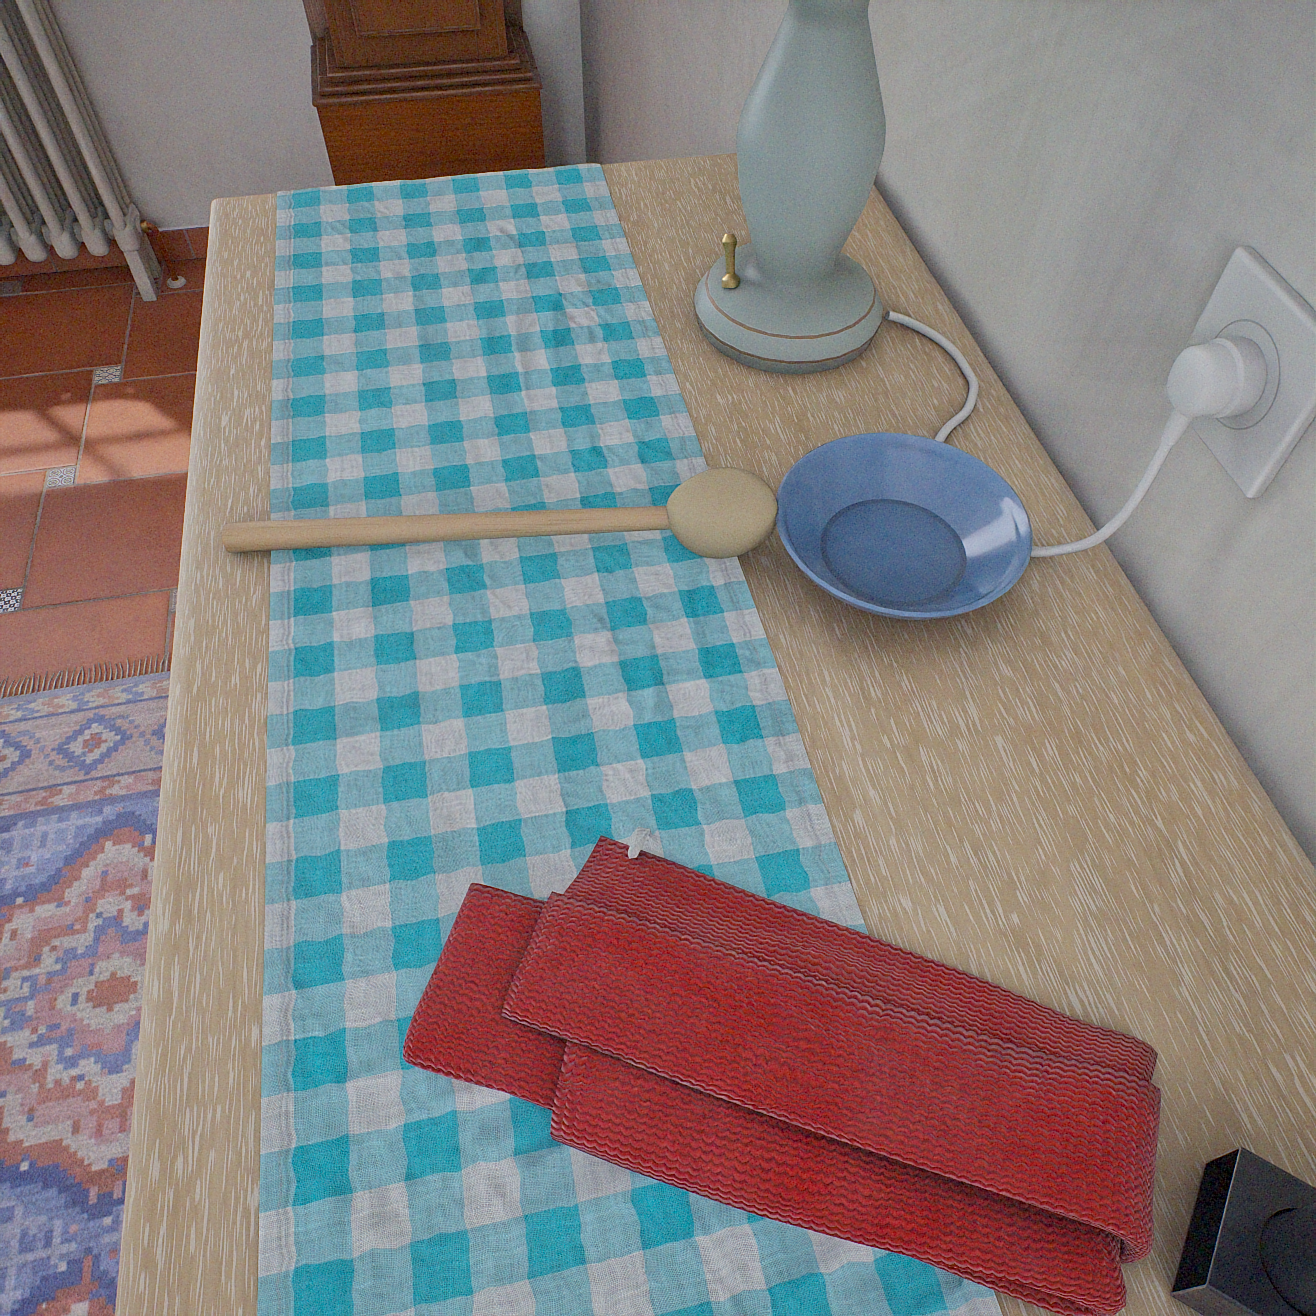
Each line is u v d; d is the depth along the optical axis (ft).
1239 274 1.549
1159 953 1.464
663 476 2.025
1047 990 1.428
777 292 2.200
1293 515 1.555
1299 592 1.568
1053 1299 1.177
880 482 1.975
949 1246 1.183
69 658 5.769
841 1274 1.214
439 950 1.438
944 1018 1.356
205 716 1.668
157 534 6.353
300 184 7.865
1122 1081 1.281
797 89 1.861
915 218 2.642
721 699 1.708
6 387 7.156
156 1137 1.290
